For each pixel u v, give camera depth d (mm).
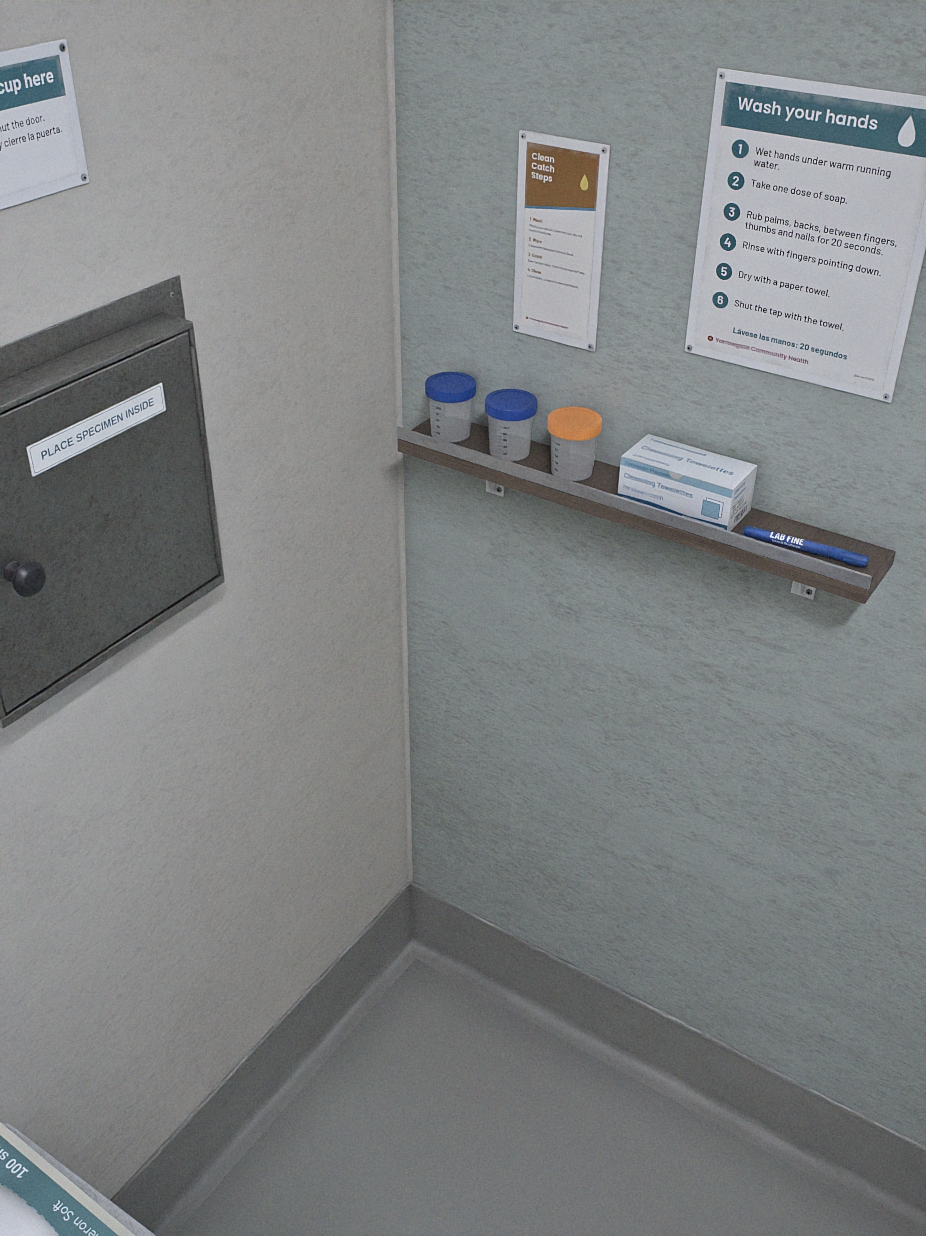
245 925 1799
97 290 1188
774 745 1609
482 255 1500
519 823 1977
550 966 2109
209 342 1341
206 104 1228
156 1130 1776
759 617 1526
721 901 1803
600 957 2025
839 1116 1879
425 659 1914
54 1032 1505
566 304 1462
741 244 1306
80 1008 1533
